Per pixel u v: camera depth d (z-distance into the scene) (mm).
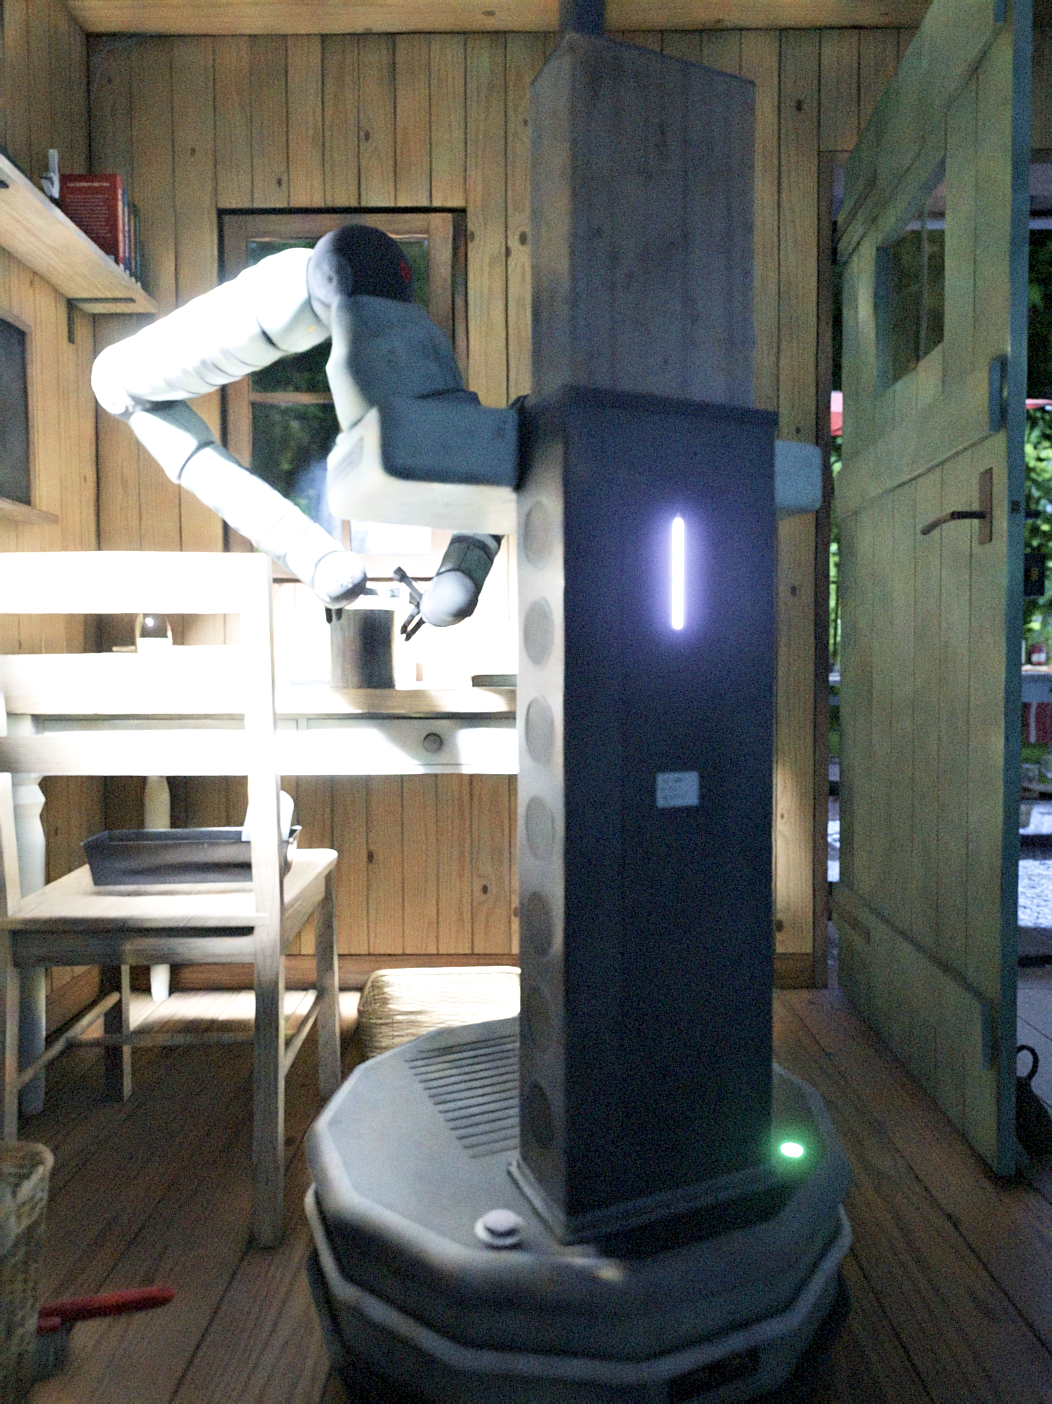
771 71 2167
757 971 932
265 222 2190
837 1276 1037
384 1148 1015
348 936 2252
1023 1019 2051
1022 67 1339
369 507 1024
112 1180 1423
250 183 2187
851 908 2057
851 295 2107
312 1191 1076
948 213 1567
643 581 863
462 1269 821
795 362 2192
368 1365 911
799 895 2240
